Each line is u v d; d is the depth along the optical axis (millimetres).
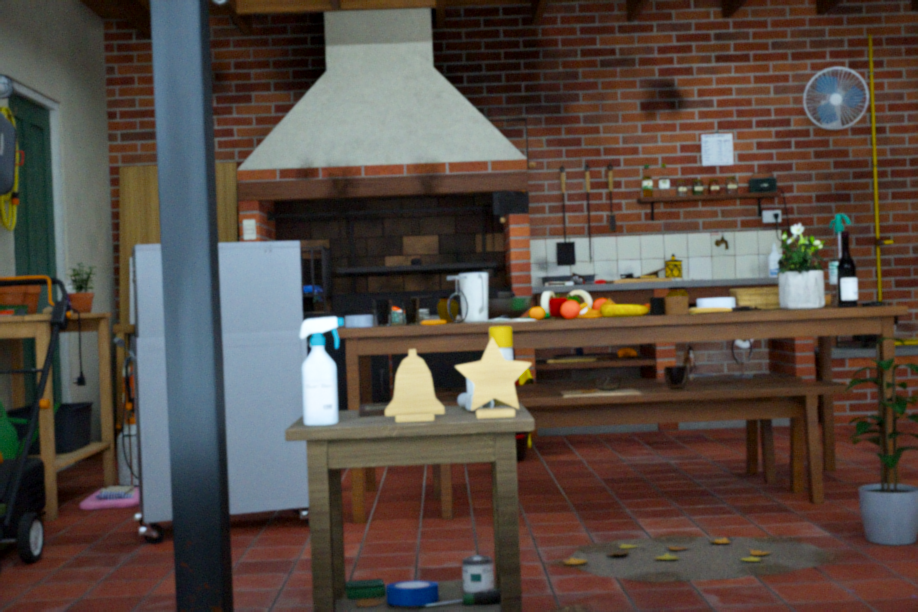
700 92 7447
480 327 4351
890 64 7468
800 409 4612
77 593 3469
